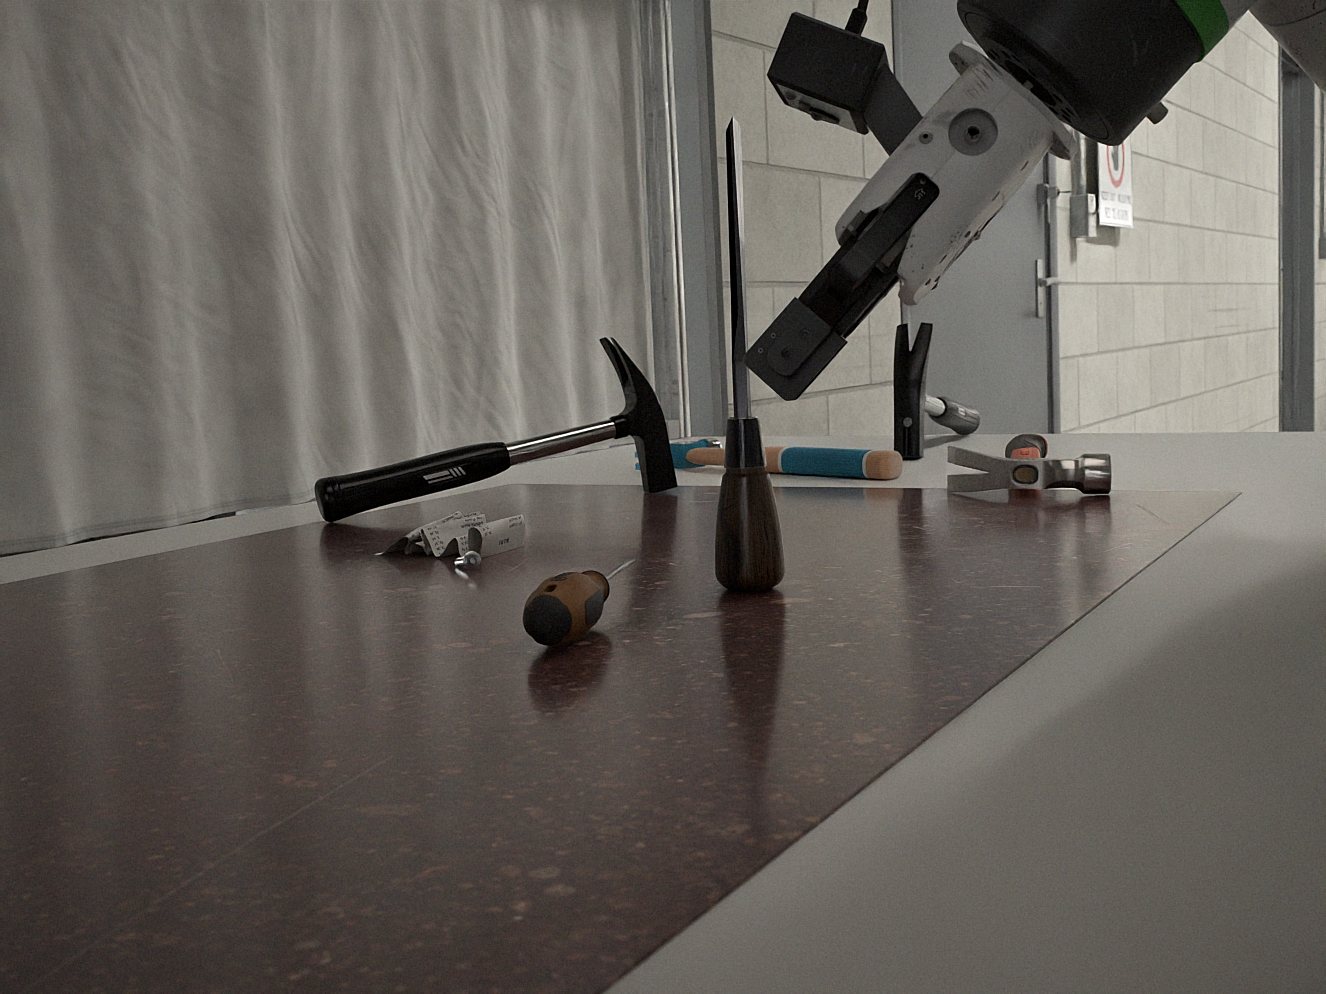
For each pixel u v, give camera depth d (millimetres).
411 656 704
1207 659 626
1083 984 331
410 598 864
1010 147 636
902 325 1607
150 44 1289
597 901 389
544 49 1824
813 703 580
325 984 346
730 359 2455
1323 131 7707
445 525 1038
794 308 697
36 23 1197
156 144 1294
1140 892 381
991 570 860
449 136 1662
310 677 670
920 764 499
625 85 1982
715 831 438
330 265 1495
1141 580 814
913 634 697
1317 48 671
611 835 439
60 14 1211
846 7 2809
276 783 509
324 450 1506
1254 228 6268
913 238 644
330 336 1500
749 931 369
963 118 648
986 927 364
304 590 912
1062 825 433
